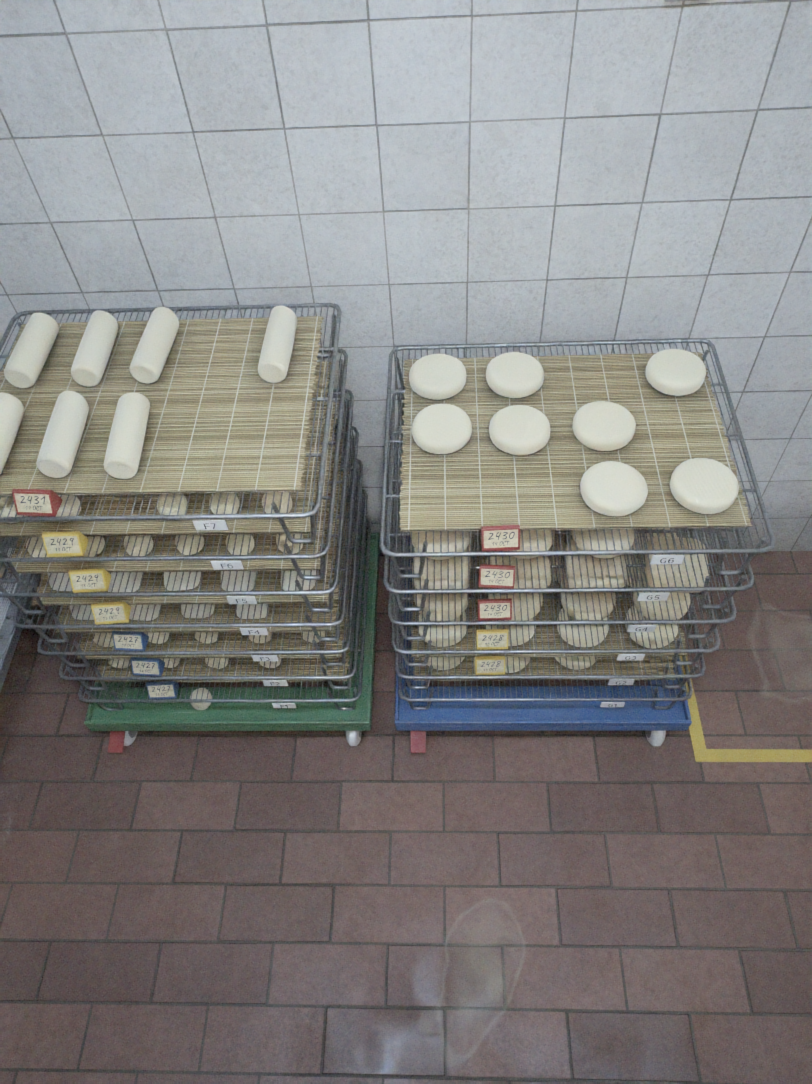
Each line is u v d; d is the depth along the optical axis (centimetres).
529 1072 153.2
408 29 117.5
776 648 203.3
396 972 164.3
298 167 134.7
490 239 144.9
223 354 141.7
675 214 140.3
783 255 146.5
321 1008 161.1
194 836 182.5
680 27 116.7
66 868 179.7
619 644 164.6
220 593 138.5
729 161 132.5
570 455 138.2
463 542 129.0
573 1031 156.8
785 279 150.5
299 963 166.1
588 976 162.2
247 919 171.6
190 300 157.0
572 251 146.6
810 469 193.3
